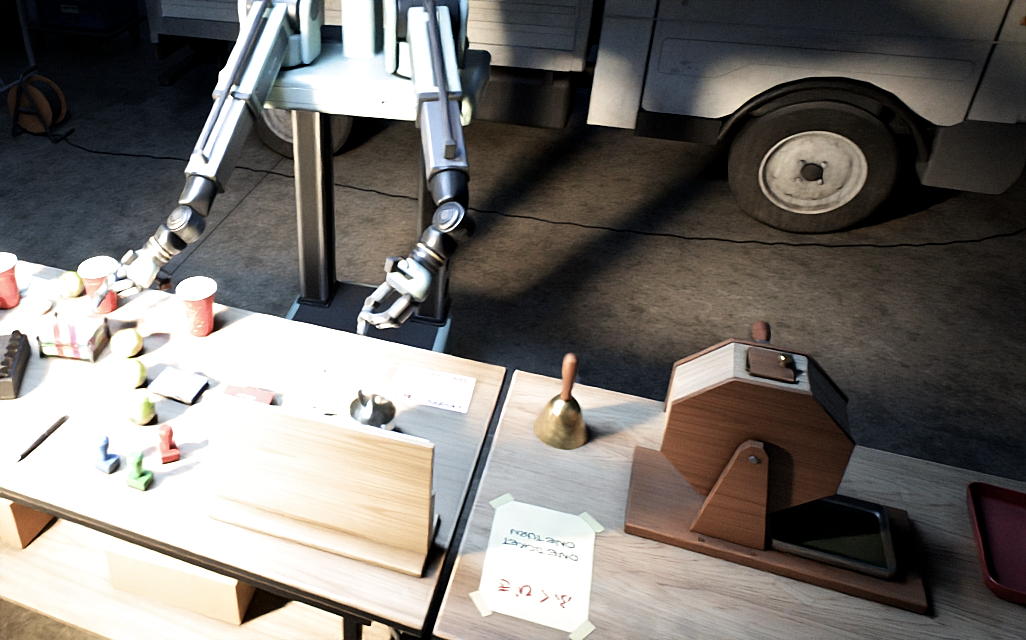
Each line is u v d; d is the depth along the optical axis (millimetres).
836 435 1136
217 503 1393
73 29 5531
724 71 3095
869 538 1253
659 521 1306
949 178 2968
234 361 1720
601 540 1306
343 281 2715
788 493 1209
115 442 1542
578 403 1471
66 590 1861
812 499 1198
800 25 2928
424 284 1509
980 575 1220
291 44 1968
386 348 1729
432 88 1683
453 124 1634
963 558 1245
